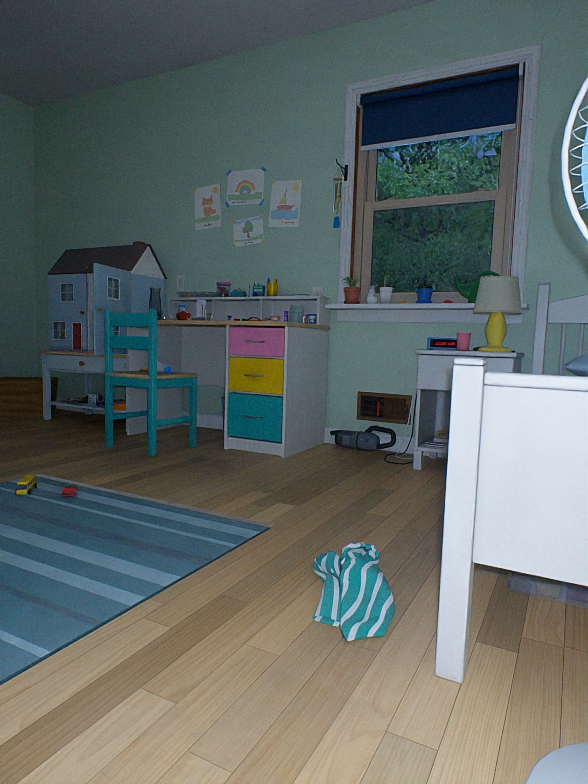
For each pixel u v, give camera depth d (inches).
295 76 127.28
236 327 114.93
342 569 51.60
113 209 157.29
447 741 33.13
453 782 30.03
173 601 49.59
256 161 133.84
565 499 35.08
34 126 170.47
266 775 30.11
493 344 99.87
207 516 72.97
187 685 37.68
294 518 73.89
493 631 46.14
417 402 103.69
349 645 43.30
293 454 115.37
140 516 72.10
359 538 67.10
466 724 34.68
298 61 126.65
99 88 155.83
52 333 151.16
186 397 149.57
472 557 38.22
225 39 128.23
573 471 34.75
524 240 106.23
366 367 124.17
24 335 173.01
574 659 42.35
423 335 117.48
